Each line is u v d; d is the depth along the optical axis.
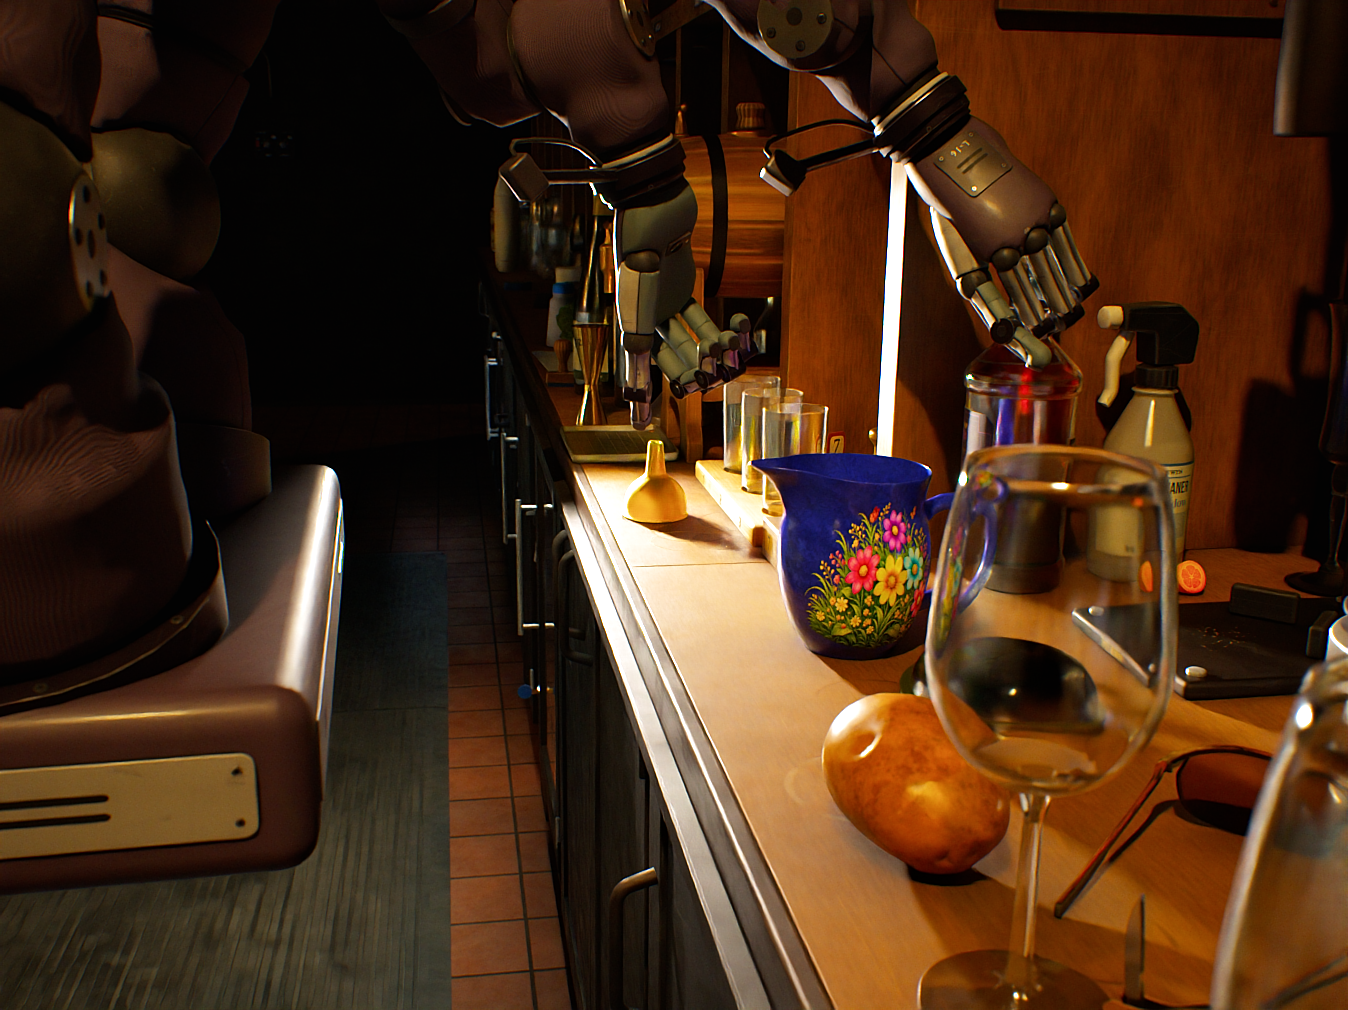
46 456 0.487
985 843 0.581
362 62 6.577
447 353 7.011
